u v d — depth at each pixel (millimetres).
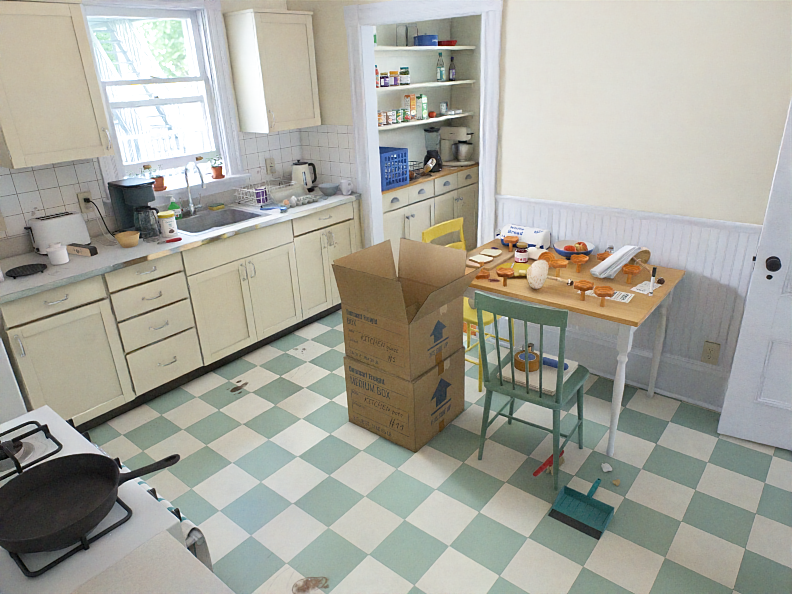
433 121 5116
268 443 2862
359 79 3795
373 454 2744
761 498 2362
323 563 2151
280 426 2995
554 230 3245
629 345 2412
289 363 3638
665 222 2837
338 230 4096
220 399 3271
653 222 2872
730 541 2163
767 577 2008
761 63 2379
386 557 2164
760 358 2540
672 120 2668
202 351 3407
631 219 2939
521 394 2378
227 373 3552
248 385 3404
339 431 2931
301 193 4019
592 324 2487
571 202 3128
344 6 3670
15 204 2992
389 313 2528
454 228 3367
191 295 3263
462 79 5101
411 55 4654
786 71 2334
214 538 2291
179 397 3311
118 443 2919
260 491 2537
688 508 2329
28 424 1548
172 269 3132
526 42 2998
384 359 2666
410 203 4582
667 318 2987
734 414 2688
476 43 4899
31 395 2700
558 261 2824
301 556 2187
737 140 2525
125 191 3170
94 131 2932
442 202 4917
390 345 2600
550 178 3162
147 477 2660
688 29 2508
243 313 3596
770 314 2455
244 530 2324
